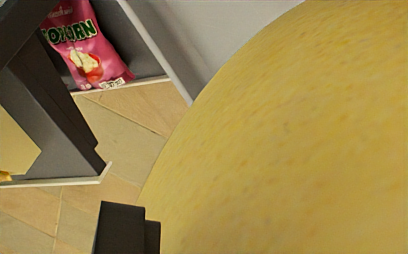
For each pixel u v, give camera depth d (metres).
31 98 0.871
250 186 0.092
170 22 0.429
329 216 0.079
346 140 0.086
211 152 0.107
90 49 1.063
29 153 0.942
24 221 2.860
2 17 0.802
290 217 0.083
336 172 0.083
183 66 0.439
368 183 0.079
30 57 0.870
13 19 0.813
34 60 0.875
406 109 0.085
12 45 0.810
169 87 1.877
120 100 2.002
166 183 0.116
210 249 0.090
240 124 0.106
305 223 0.081
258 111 0.105
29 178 1.031
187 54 0.442
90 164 0.939
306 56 0.110
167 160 0.125
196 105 0.135
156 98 1.933
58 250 2.949
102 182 2.388
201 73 0.451
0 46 0.796
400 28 0.101
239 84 0.120
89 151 0.938
